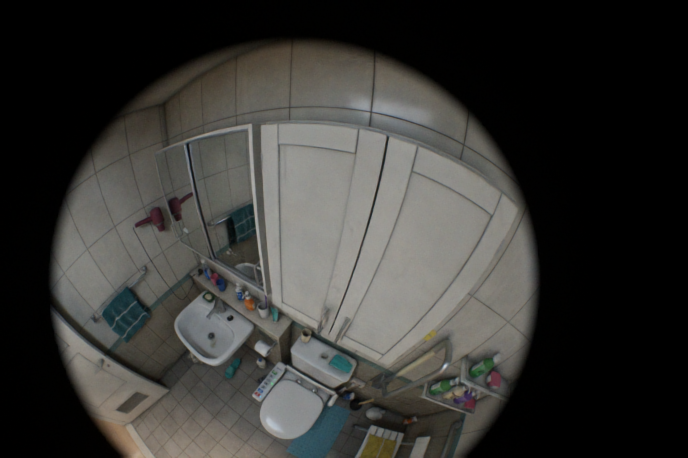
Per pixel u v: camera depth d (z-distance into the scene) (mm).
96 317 724
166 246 1159
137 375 1000
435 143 245
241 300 1279
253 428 1293
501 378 380
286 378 1316
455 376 620
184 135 641
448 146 227
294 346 1104
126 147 509
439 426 777
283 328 1148
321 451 1140
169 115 569
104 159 420
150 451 830
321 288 543
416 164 202
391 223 299
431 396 680
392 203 273
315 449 1158
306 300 628
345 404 1477
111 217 660
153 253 1075
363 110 289
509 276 263
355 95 265
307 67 242
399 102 222
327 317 610
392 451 809
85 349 529
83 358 510
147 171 742
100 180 472
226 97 407
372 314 485
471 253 223
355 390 1455
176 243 1233
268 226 494
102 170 449
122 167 567
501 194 121
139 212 839
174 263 1291
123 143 473
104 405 670
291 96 339
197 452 1009
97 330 739
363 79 216
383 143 211
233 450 1103
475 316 418
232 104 426
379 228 320
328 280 505
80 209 422
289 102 358
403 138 196
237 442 1170
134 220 829
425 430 903
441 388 611
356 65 188
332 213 367
